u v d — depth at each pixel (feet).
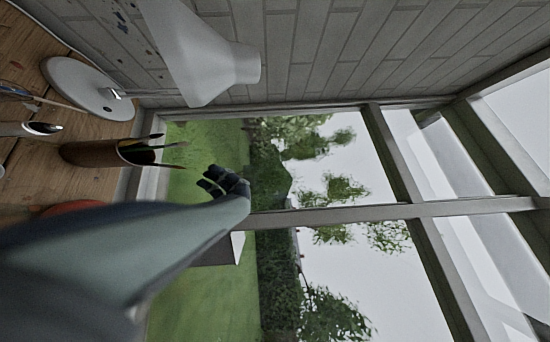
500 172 1.568
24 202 0.741
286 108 1.829
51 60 0.864
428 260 1.293
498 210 1.343
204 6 0.884
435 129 2.133
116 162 0.935
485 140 1.650
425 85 1.668
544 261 1.367
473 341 1.043
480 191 1.771
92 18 0.906
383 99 1.816
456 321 1.133
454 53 1.296
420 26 1.066
